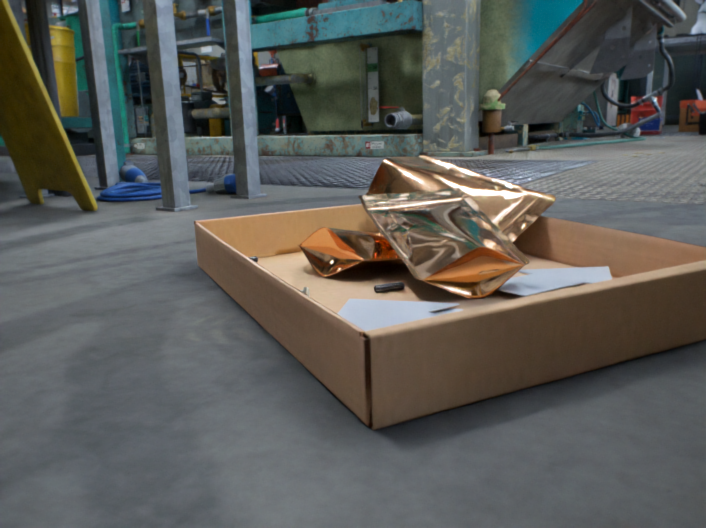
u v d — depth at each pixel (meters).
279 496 0.273
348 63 3.134
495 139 3.194
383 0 2.721
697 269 0.425
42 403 0.374
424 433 0.324
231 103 1.351
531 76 2.853
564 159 2.325
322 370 0.384
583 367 0.392
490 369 0.357
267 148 3.195
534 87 3.037
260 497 0.273
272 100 3.890
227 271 0.586
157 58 1.151
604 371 0.396
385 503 0.266
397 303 0.513
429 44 2.648
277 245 0.760
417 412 0.339
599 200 1.180
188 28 3.472
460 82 2.602
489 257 0.548
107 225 1.055
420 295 0.568
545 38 2.560
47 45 1.452
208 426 0.339
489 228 0.613
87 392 0.387
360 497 0.271
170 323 0.518
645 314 0.409
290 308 0.423
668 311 0.419
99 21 1.608
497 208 0.725
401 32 2.680
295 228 0.768
